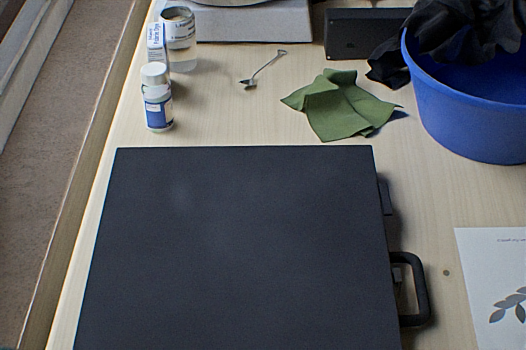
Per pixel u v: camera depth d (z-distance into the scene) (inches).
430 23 45.39
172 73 51.69
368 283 35.35
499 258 38.43
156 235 37.89
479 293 36.70
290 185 40.57
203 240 37.60
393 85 49.63
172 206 39.46
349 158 42.18
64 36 59.52
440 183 42.93
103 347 32.69
